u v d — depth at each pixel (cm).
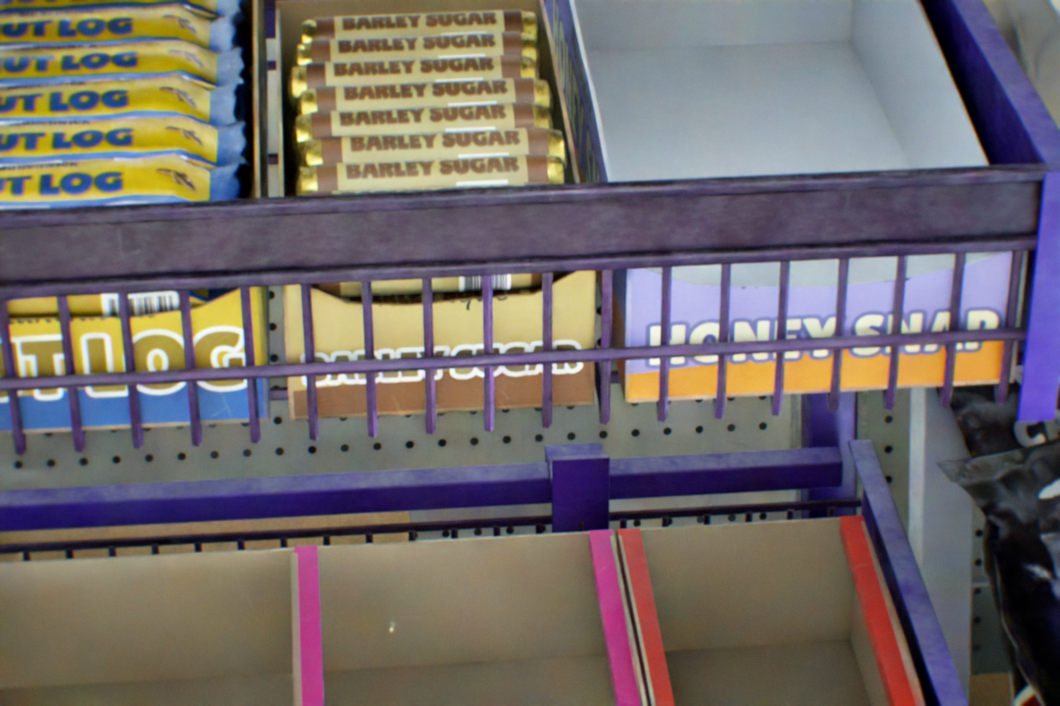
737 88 114.8
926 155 105.1
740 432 205.9
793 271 100.6
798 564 124.7
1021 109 92.3
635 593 119.1
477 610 124.4
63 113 96.8
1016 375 123.8
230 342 90.0
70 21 103.3
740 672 125.2
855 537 122.4
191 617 123.0
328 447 203.2
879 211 89.0
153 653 123.9
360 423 202.9
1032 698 130.6
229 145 95.8
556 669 125.5
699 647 126.8
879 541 124.5
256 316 89.6
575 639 125.8
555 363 90.9
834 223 89.1
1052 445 125.3
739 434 205.9
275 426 202.3
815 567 124.9
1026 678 123.1
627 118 112.2
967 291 91.7
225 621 123.3
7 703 123.2
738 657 126.2
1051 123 91.4
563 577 123.8
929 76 103.8
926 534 141.4
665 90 114.6
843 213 88.9
